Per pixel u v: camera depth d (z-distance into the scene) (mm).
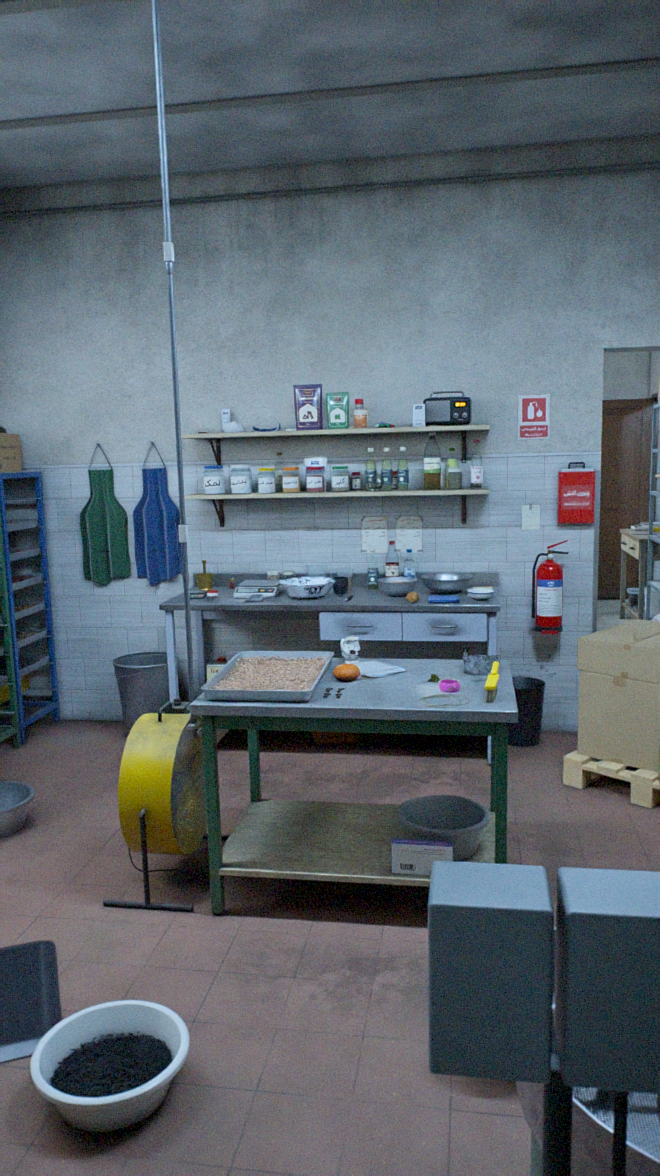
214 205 4878
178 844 3486
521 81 3775
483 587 4883
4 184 4993
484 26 3275
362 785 4332
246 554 5188
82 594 5403
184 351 5044
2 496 4845
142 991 2706
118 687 5108
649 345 4631
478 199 4648
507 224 4645
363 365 4892
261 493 4898
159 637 5367
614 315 4635
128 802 3175
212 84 3723
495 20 3232
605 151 4510
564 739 4935
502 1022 782
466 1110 2184
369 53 3472
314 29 3264
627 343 4647
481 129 4330
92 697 5510
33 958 2864
